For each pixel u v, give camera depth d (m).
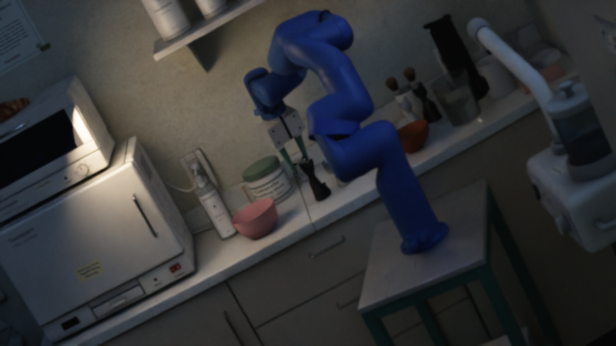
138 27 3.497
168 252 3.208
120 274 3.223
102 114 3.550
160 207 3.221
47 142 3.224
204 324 3.210
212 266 3.228
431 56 3.497
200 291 3.180
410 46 3.492
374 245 2.998
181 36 3.323
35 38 3.507
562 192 2.163
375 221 3.144
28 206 3.237
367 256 3.164
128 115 3.550
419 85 3.321
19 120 3.187
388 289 2.717
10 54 3.518
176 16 3.329
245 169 3.575
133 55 3.514
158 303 3.189
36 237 3.207
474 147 3.099
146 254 3.210
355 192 3.161
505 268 3.165
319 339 3.213
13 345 3.525
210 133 3.556
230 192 3.574
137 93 3.536
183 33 3.337
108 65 3.521
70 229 3.200
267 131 3.350
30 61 3.523
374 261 2.906
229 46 3.503
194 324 3.211
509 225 3.140
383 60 3.502
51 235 3.205
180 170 3.580
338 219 3.134
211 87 3.528
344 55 2.848
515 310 3.189
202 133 3.556
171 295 3.188
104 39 3.506
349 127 2.803
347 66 2.833
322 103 2.821
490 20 3.472
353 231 3.150
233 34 3.496
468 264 2.609
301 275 3.177
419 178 3.118
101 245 3.207
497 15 3.469
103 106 3.546
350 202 3.123
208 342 3.220
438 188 3.123
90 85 3.534
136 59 3.516
